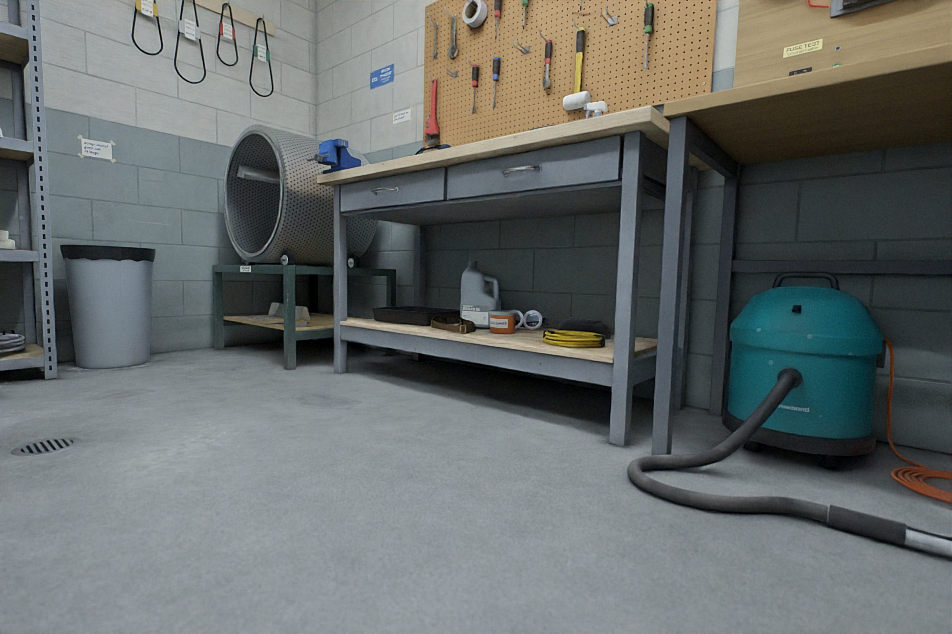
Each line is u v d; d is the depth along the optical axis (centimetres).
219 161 281.8
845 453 116.5
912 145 136.1
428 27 252.0
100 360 218.0
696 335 175.8
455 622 64.3
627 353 131.7
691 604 69.0
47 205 191.4
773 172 158.0
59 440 127.7
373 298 296.1
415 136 265.5
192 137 270.0
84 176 234.8
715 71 167.7
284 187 227.4
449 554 79.9
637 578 74.7
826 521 92.1
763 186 160.0
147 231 256.6
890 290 140.7
